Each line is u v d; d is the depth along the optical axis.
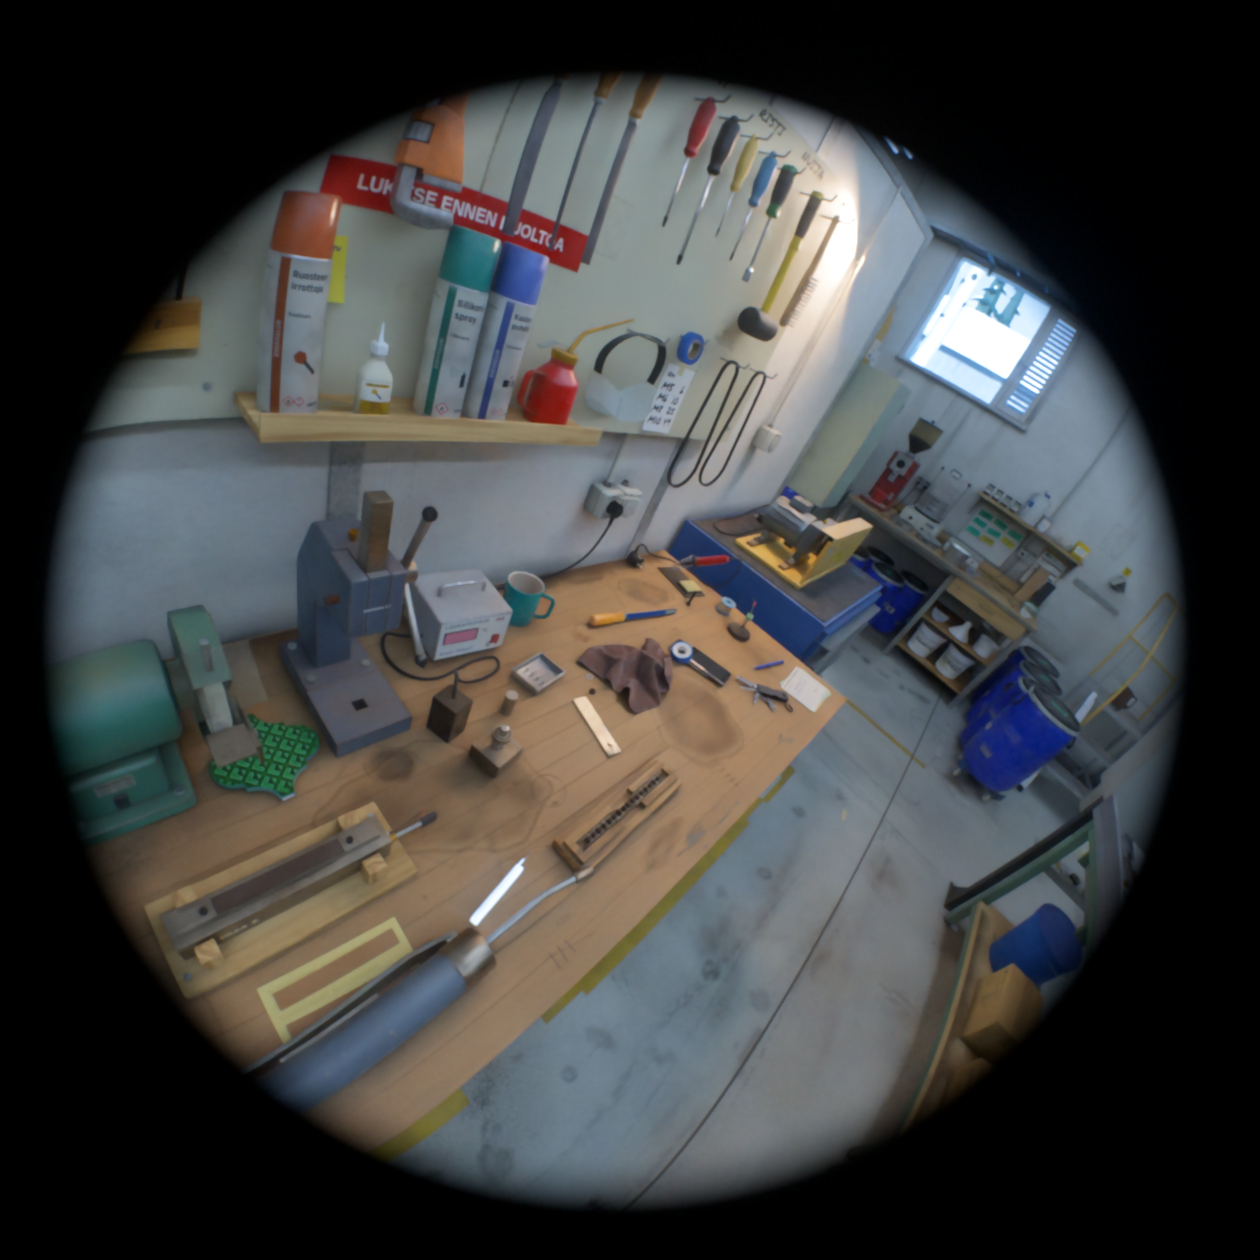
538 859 0.711
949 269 3.391
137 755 0.500
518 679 0.954
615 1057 1.253
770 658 1.390
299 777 0.661
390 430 0.583
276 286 0.421
